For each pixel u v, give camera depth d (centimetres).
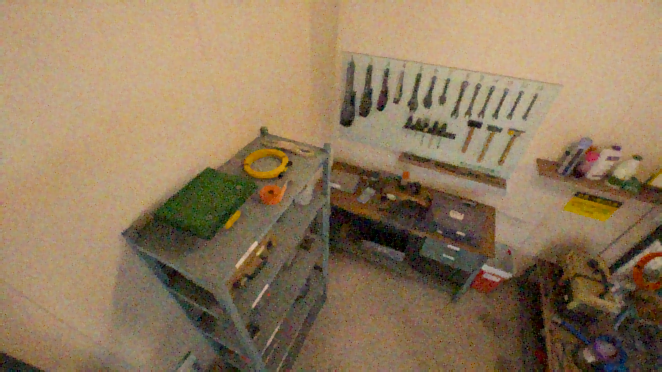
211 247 100.3
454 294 272.9
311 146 151.3
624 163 172.3
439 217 220.3
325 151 146.8
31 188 73.0
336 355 230.9
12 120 65.8
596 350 173.0
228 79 126.3
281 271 181.7
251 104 146.5
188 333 155.4
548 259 255.3
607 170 181.1
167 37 94.6
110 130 87.0
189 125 114.3
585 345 196.0
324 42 199.8
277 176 131.5
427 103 211.3
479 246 213.3
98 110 82.2
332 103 248.2
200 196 104.9
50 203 78.0
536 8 156.7
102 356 108.3
